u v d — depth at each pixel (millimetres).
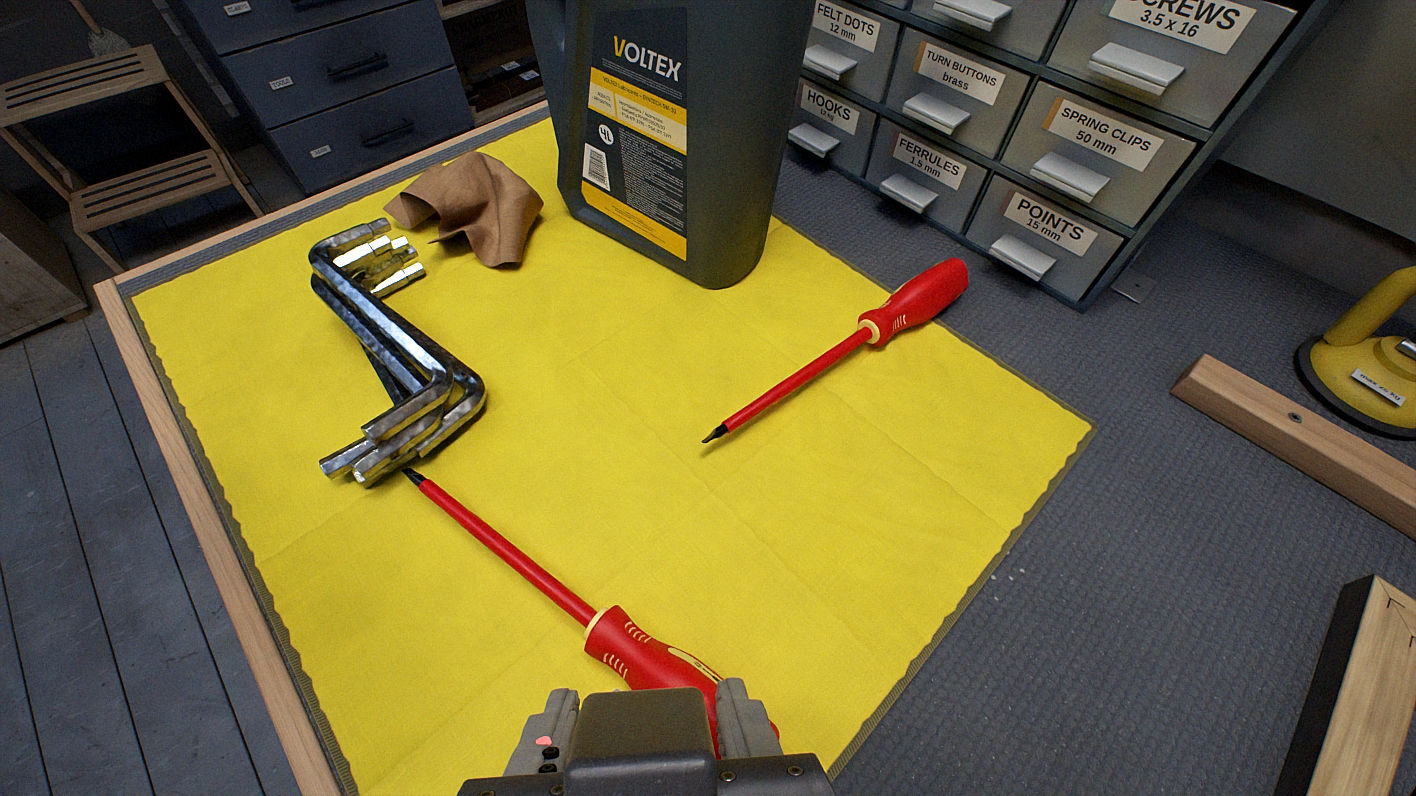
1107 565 332
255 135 2126
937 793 268
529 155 569
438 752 275
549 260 479
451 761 273
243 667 1105
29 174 1794
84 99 1493
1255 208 488
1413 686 277
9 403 1457
